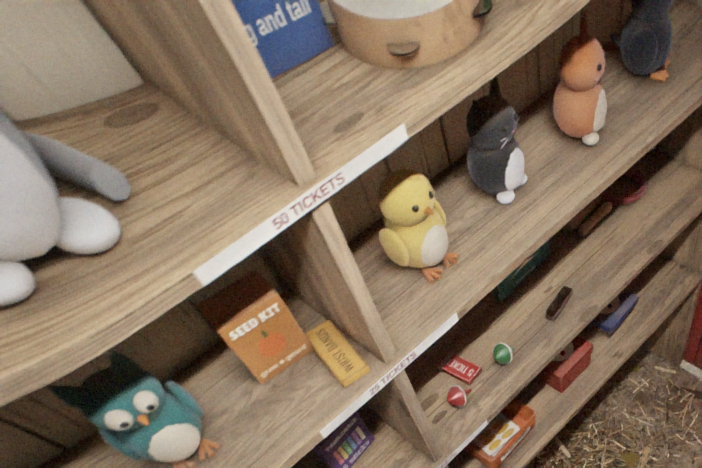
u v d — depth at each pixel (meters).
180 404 0.809
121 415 0.726
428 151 1.080
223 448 0.867
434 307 0.969
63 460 0.876
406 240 0.929
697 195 1.544
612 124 1.163
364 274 1.016
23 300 0.574
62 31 0.683
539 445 1.615
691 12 1.316
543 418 1.655
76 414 0.865
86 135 0.683
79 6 0.684
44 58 0.682
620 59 1.264
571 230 1.506
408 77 0.719
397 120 0.680
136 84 0.724
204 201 0.634
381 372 0.913
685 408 2.244
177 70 0.640
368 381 0.907
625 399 2.283
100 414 0.726
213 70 0.576
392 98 0.701
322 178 0.640
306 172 0.631
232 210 0.625
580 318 1.377
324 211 0.676
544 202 1.070
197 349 0.946
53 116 0.694
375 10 0.694
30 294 0.577
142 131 0.690
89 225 0.576
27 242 0.545
